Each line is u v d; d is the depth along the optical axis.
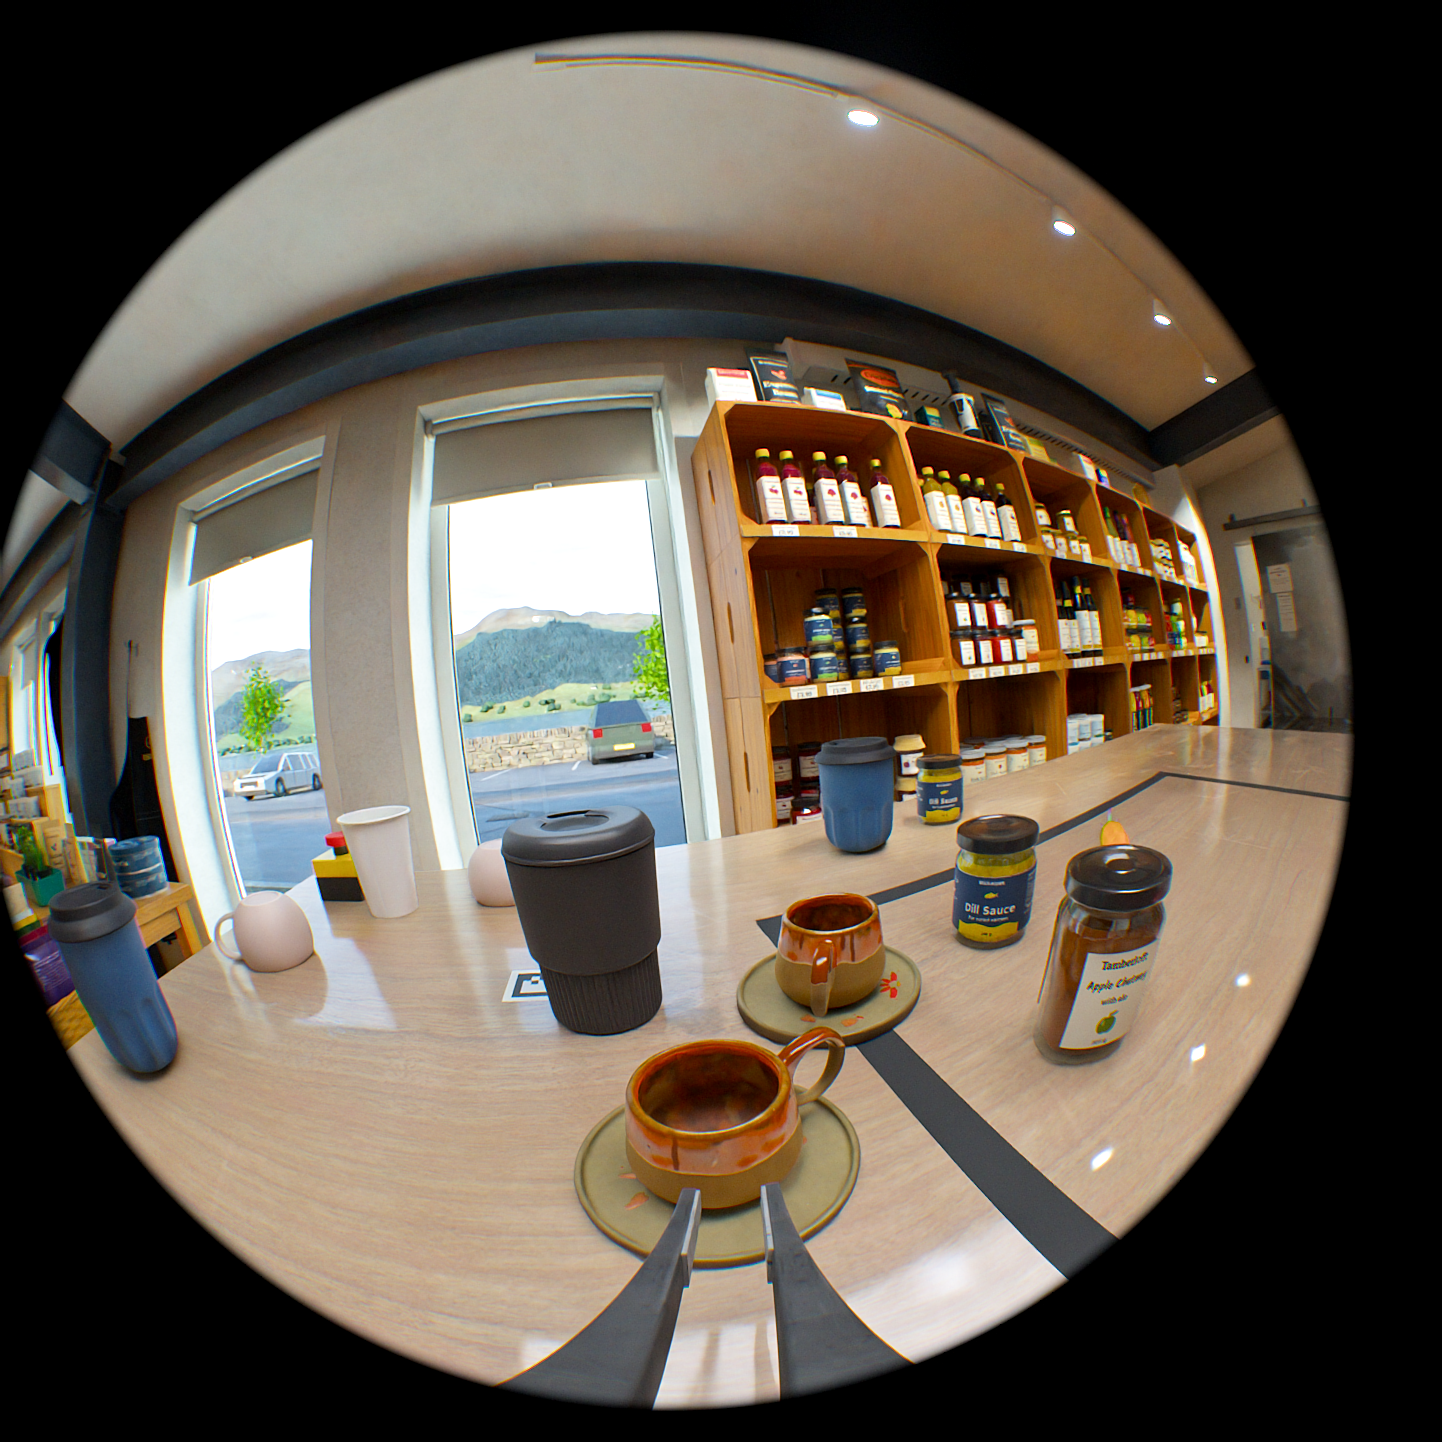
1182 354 0.738
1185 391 0.988
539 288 1.117
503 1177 0.142
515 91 0.293
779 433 1.188
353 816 0.495
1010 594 1.362
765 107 0.421
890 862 0.494
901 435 1.092
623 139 0.562
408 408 1.213
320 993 0.286
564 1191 0.137
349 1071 0.201
